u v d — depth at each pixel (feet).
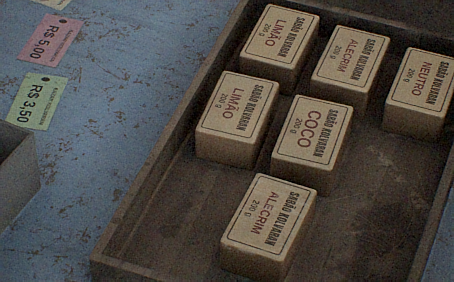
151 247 3.295
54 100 3.740
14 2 4.094
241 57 3.696
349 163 3.537
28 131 3.322
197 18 4.049
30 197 3.438
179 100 3.758
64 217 3.402
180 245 3.301
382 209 3.409
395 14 8.145
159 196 3.430
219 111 3.506
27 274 3.253
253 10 3.976
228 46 3.801
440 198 3.279
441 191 3.298
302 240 3.289
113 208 3.430
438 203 3.266
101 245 3.139
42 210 3.420
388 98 3.560
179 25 4.021
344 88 3.601
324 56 3.690
